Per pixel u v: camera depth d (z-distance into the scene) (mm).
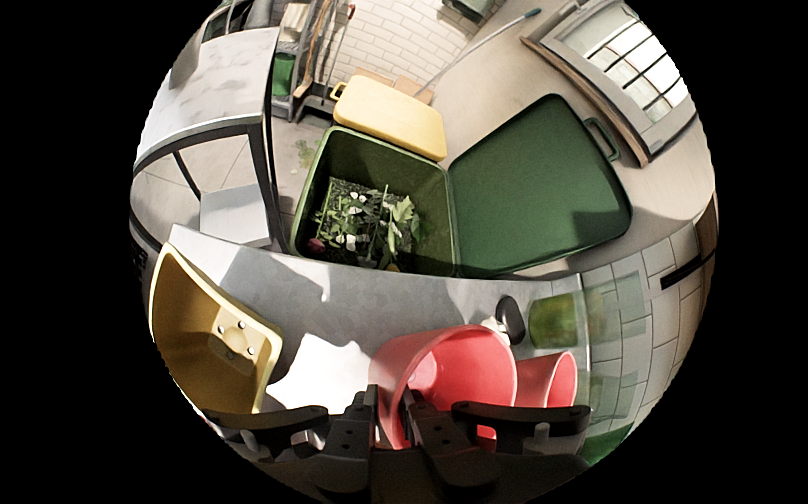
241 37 190
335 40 980
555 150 444
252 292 123
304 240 554
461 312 230
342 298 166
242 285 119
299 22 635
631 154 272
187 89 104
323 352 136
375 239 743
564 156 420
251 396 70
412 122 762
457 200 710
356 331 160
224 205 565
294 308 139
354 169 750
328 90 1341
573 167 395
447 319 215
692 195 120
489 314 253
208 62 133
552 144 453
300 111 1224
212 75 141
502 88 700
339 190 720
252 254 134
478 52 916
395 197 878
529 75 571
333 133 577
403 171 782
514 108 628
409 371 83
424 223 745
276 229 497
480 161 666
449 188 735
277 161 1003
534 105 513
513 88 642
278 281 140
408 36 1027
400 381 79
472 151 713
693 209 118
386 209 767
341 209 698
